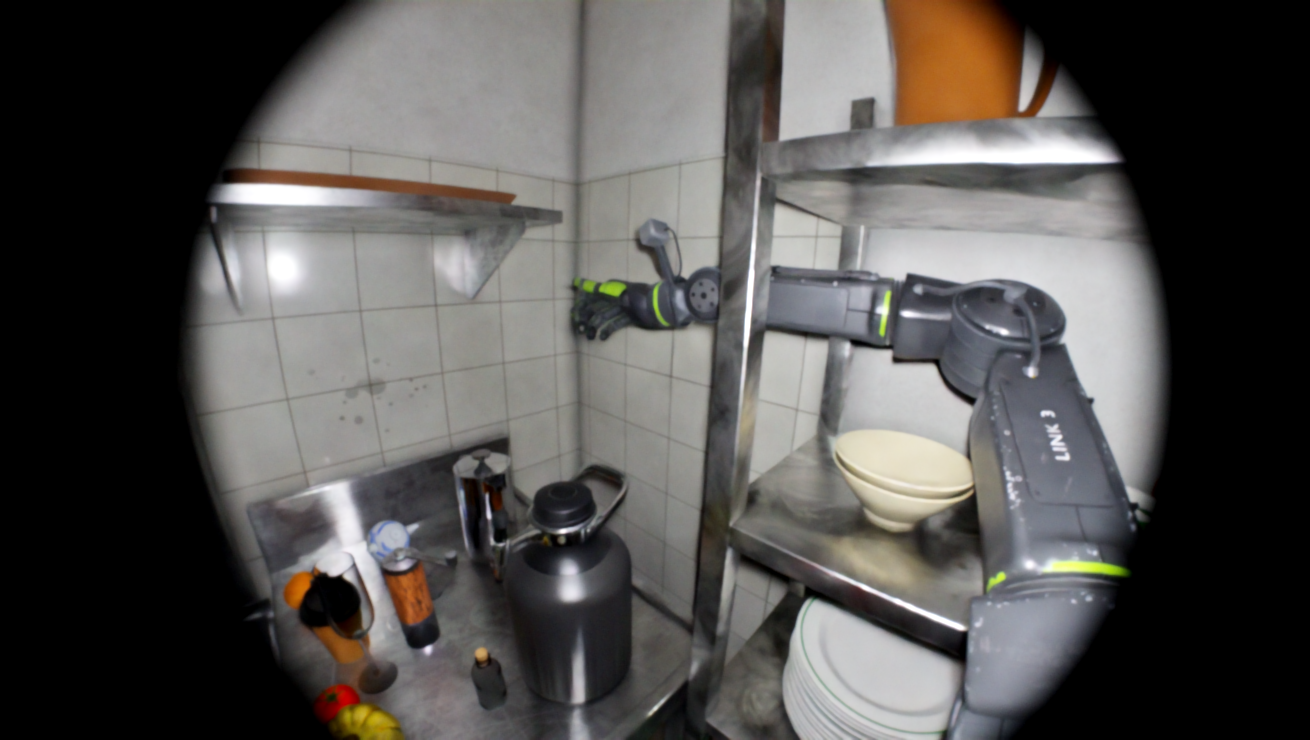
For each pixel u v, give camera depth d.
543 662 0.453
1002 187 0.260
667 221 0.835
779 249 0.683
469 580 0.690
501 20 0.760
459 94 0.744
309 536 0.667
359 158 0.638
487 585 0.684
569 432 1.165
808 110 0.603
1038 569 0.167
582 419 1.167
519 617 0.447
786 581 0.786
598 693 0.483
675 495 0.961
